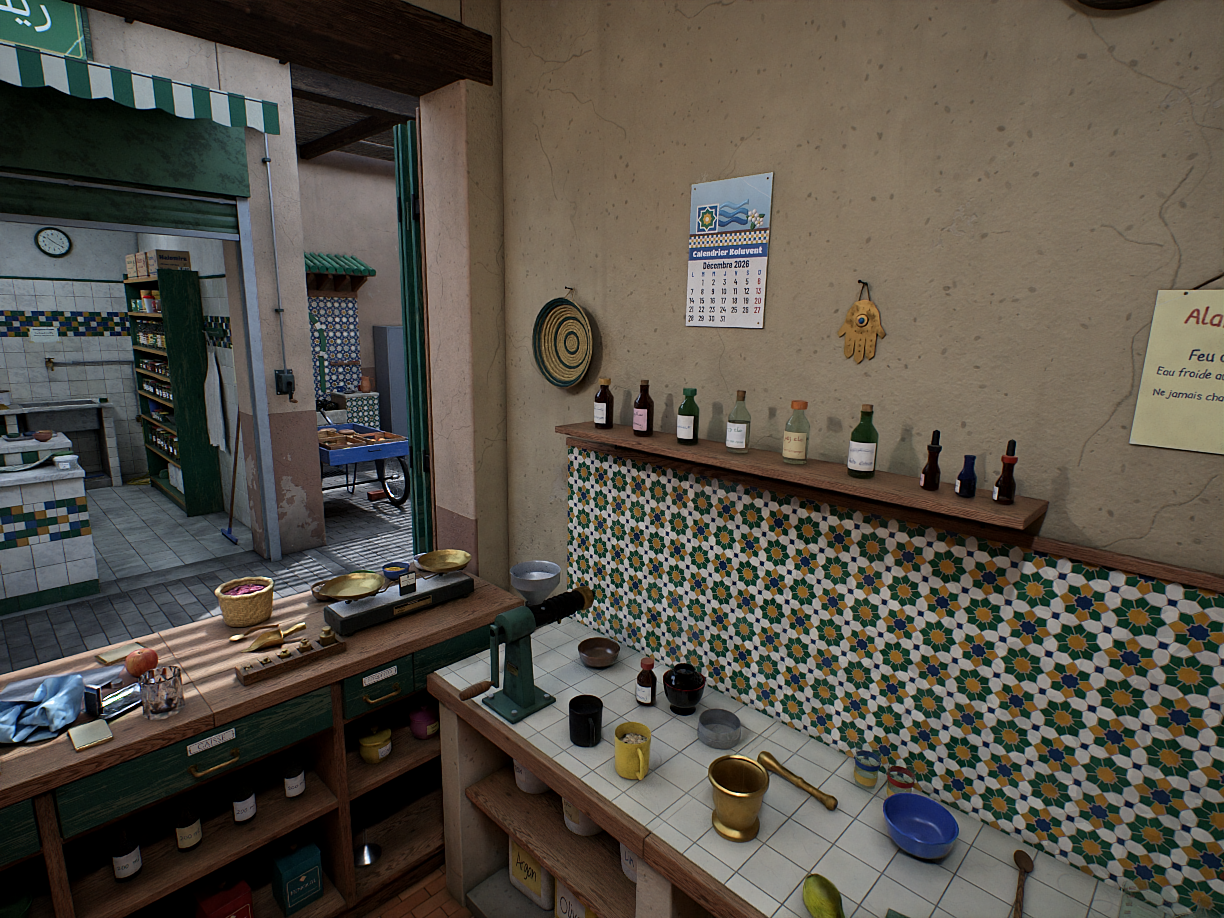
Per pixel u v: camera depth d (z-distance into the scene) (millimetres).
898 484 1328
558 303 2072
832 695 1613
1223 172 1019
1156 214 1081
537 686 1877
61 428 6386
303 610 2099
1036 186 1191
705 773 1534
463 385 2328
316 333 8093
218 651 1838
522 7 2067
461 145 2141
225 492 5904
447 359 2378
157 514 5864
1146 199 1087
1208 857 1138
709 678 1886
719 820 1361
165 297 5420
